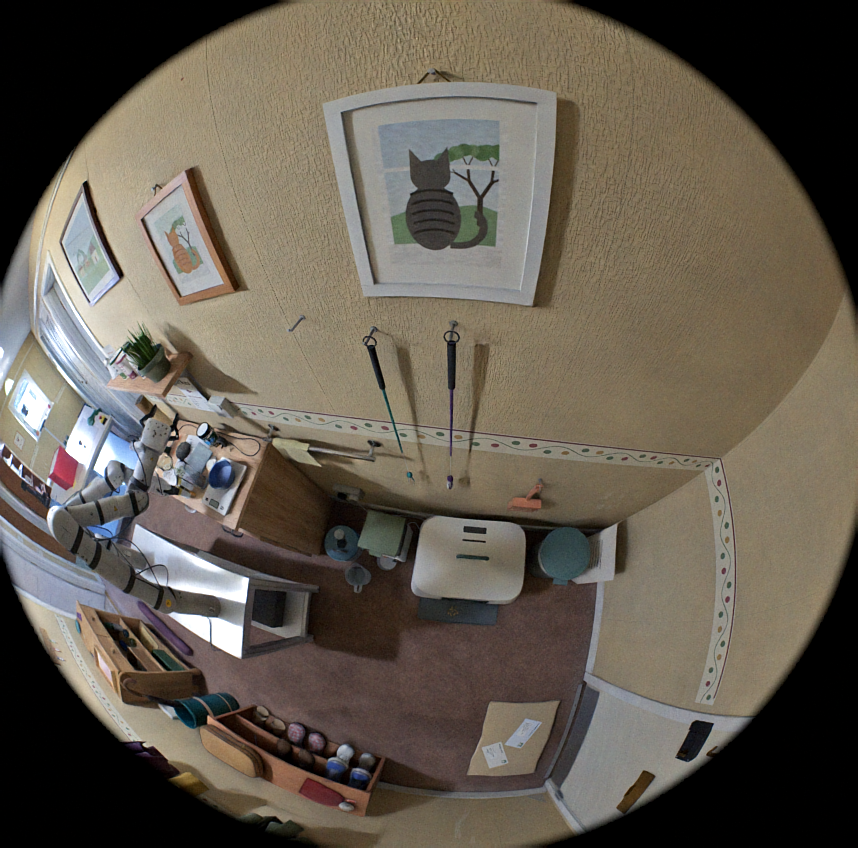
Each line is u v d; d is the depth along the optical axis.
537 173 0.202
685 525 0.676
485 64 0.100
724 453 0.530
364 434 0.815
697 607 0.449
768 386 0.285
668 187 0.153
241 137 0.171
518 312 0.388
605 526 1.285
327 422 0.797
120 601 1.003
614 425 0.558
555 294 0.345
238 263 0.367
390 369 0.554
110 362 0.523
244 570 1.238
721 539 0.464
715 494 0.551
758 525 0.316
